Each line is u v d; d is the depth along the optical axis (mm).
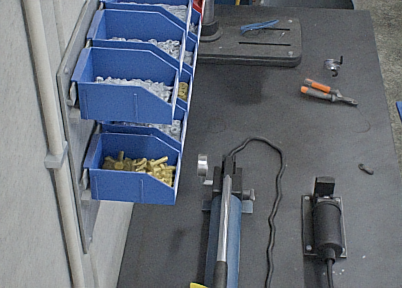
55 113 1074
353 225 1979
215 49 2556
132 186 1327
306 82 2433
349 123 2309
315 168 2151
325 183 1963
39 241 1108
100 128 1424
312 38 2682
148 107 1207
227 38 2610
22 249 1023
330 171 2141
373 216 2004
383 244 1927
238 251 1812
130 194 1341
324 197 1930
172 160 1416
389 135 2264
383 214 2010
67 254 1293
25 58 992
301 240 1938
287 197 2060
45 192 1127
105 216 1636
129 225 1982
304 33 2708
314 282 1833
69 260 1311
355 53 2607
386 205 2036
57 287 1233
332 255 1792
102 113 1223
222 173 1974
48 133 1096
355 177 2122
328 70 2528
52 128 1086
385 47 4265
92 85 1187
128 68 1285
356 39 2677
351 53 2607
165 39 1390
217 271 1661
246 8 2845
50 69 1120
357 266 1871
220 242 1733
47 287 1168
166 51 1357
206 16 2556
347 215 2007
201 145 2230
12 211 970
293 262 1882
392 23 4464
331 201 1898
